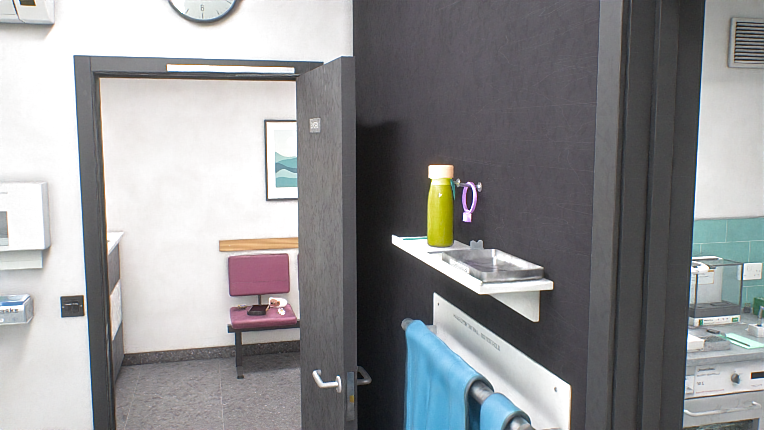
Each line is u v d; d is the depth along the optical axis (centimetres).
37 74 259.8
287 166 556.1
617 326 107.5
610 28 104.8
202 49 274.1
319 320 252.1
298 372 526.2
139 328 541.5
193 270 547.1
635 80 103.1
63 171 266.0
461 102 169.7
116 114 519.1
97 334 275.0
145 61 267.9
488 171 154.8
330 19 285.7
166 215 536.9
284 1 280.1
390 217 238.6
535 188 133.0
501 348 149.7
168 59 270.0
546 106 127.7
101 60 263.8
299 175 283.0
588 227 115.0
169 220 537.9
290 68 280.4
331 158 222.4
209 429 424.9
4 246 253.3
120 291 521.8
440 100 184.6
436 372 159.1
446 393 155.9
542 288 126.7
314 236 255.7
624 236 105.7
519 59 138.0
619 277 106.6
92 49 263.7
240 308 533.3
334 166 218.5
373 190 261.6
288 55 283.0
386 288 247.1
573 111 118.5
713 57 335.3
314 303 260.5
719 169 343.6
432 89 190.8
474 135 162.2
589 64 113.1
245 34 277.6
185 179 537.5
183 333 550.7
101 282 273.2
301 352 294.0
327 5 284.7
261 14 278.4
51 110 262.5
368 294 275.3
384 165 244.4
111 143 520.6
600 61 107.7
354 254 212.7
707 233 345.3
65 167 266.1
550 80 125.9
